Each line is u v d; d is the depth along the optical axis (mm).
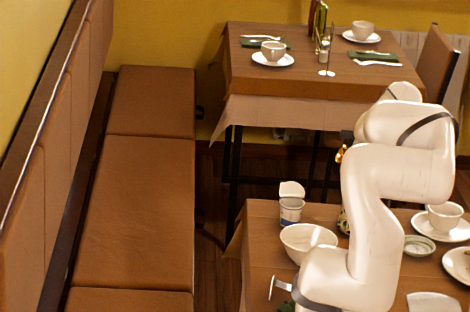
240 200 4280
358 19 4444
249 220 2502
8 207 1927
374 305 1528
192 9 4404
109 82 4329
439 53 3809
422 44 4382
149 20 4420
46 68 2682
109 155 3501
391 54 3858
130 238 2959
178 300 2664
